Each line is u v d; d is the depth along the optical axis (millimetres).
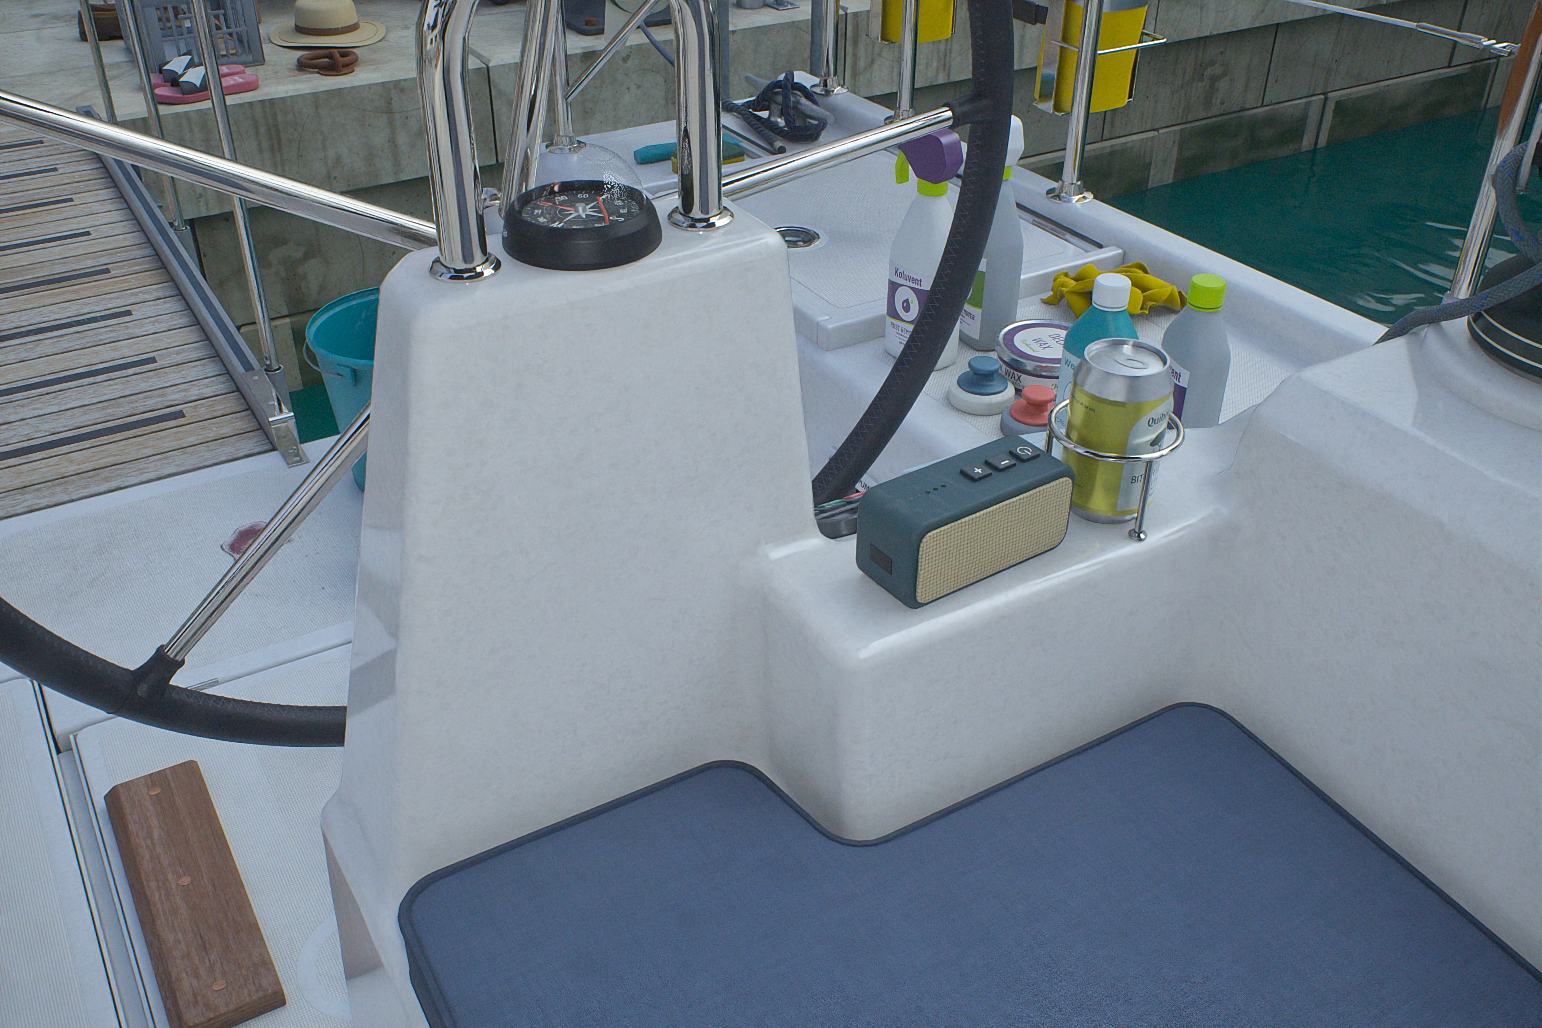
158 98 3745
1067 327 1583
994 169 1145
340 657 1827
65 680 967
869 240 1854
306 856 1541
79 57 4122
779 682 947
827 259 1801
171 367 2501
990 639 911
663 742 959
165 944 1410
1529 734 834
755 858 879
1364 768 932
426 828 886
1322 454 942
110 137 792
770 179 1044
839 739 893
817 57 4558
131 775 1644
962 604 902
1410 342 1025
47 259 2896
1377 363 997
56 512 2109
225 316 2581
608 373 826
